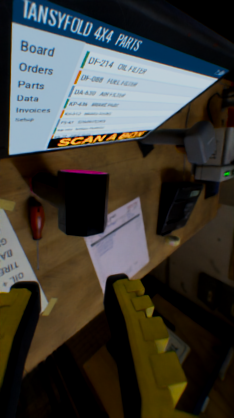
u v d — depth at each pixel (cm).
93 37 10.4
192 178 75.2
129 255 58.0
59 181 20.3
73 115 17.6
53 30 9.2
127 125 25.3
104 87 15.2
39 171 33.9
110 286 9.4
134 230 56.8
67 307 45.6
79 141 24.2
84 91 14.7
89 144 26.9
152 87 18.1
